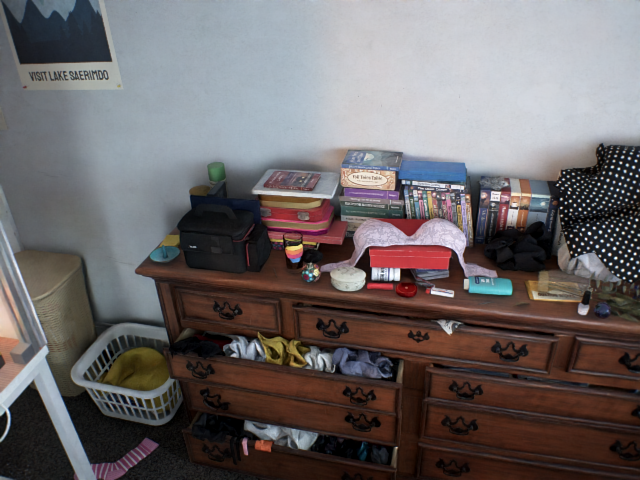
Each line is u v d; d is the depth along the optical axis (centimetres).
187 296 171.8
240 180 198.7
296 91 175.8
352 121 176.3
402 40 159.3
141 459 209.8
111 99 194.6
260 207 168.9
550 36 148.6
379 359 158.8
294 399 167.4
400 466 190.6
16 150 218.2
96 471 204.7
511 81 157.5
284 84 175.6
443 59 159.2
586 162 163.9
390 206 169.5
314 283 157.9
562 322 140.2
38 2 181.6
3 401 122.3
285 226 169.6
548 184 165.3
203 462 197.4
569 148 163.1
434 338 153.3
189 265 166.4
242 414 187.8
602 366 146.2
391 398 157.1
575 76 152.2
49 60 192.3
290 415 181.6
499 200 163.8
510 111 162.0
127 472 205.3
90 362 229.3
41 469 207.1
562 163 166.0
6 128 213.0
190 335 185.4
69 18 181.9
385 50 162.1
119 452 213.5
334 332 161.2
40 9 182.8
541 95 157.3
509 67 155.6
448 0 150.5
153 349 236.6
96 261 239.3
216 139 192.3
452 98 164.4
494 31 151.7
